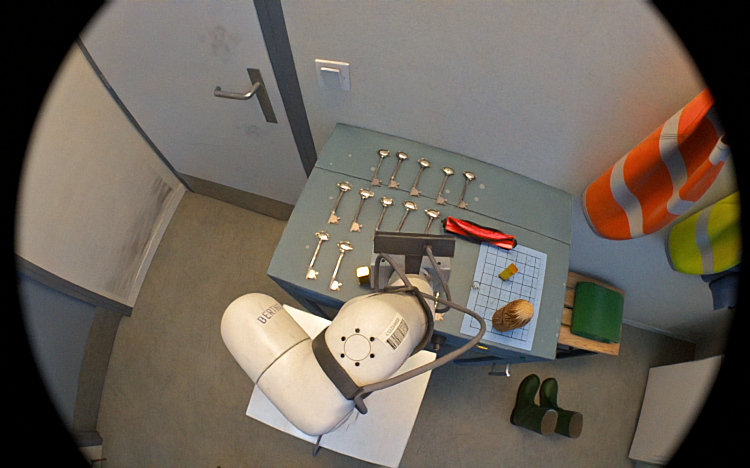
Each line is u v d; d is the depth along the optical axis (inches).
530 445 52.05
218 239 68.49
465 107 26.92
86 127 36.82
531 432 53.15
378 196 31.11
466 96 25.68
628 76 16.28
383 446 25.77
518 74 21.40
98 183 44.29
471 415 55.28
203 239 68.49
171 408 53.92
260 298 12.71
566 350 53.88
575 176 28.99
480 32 19.23
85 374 47.17
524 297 27.39
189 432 52.25
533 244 29.37
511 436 53.14
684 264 25.22
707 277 27.79
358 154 32.92
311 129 37.27
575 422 43.65
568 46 17.01
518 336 26.12
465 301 27.45
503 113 25.83
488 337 26.16
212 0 20.54
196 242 68.21
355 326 10.69
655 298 44.61
